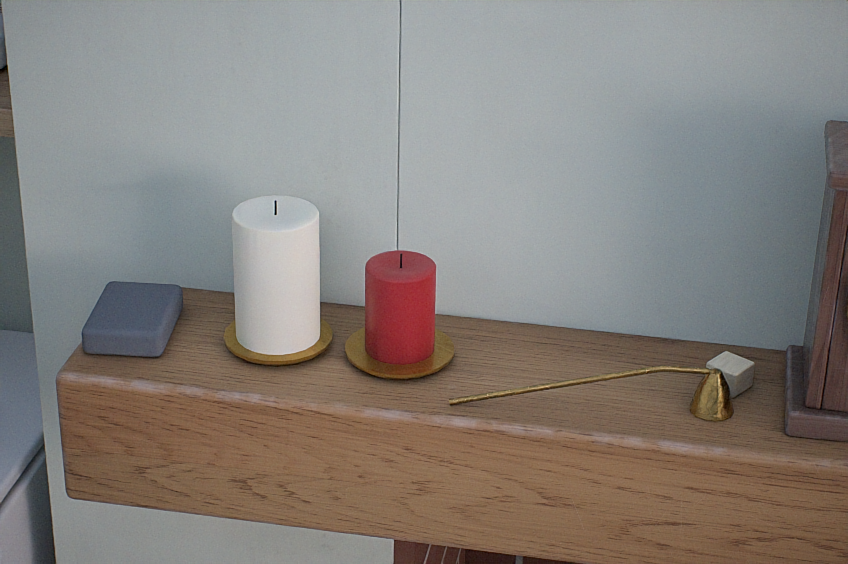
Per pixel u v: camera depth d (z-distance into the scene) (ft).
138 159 4.668
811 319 4.195
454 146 4.477
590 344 4.552
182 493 4.453
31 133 4.693
